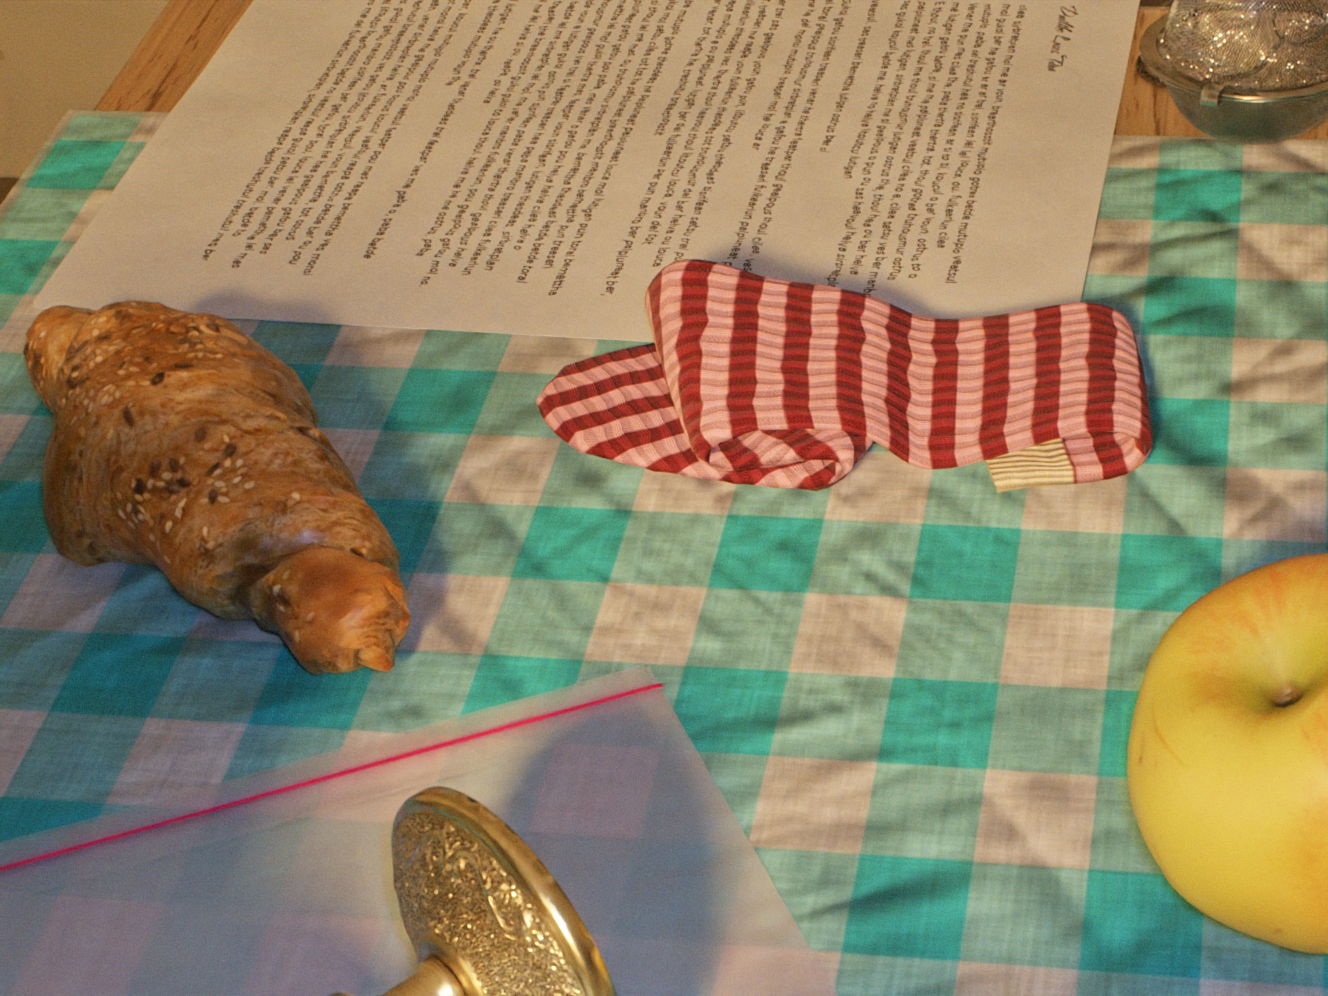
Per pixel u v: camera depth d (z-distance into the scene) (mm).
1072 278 669
